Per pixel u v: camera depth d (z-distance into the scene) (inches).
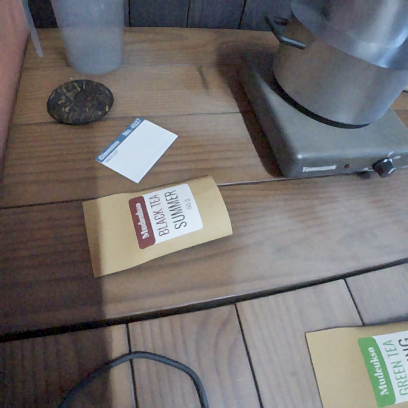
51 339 11.35
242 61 19.97
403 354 11.86
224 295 13.36
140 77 20.65
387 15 12.75
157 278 13.35
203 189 14.68
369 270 16.12
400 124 18.27
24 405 10.02
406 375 11.45
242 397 11.23
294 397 11.45
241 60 20.08
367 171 19.03
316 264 14.83
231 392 11.28
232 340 12.36
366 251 15.66
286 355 12.31
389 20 12.91
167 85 20.56
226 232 14.14
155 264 13.68
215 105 20.12
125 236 13.89
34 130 16.82
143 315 12.87
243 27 26.62
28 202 14.36
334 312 13.61
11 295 11.97
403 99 24.48
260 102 18.14
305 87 15.85
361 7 12.99
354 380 11.83
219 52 23.81
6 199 14.26
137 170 16.21
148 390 10.93
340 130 16.92
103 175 15.84
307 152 15.54
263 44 25.59
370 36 13.68
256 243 15.00
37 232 13.63
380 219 16.98
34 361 10.83
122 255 13.45
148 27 24.48
